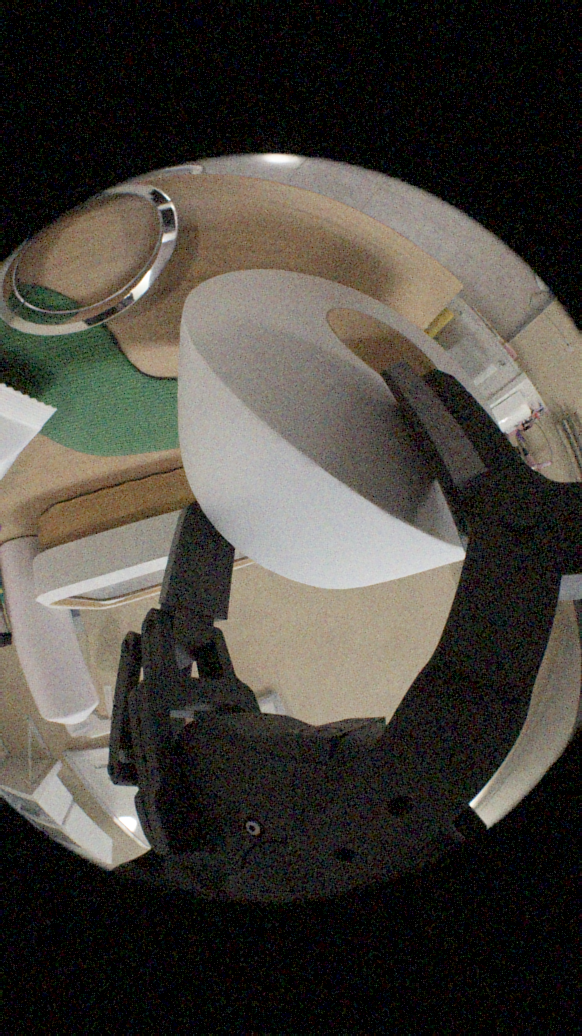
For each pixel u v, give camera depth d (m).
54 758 0.248
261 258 0.073
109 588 0.361
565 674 0.754
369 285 0.095
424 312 0.117
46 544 0.178
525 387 0.522
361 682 0.481
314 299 0.069
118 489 0.209
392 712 0.479
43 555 0.167
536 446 1.310
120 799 0.256
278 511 0.059
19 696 0.270
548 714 0.612
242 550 0.089
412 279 0.088
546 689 0.813
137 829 0.229
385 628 0.534
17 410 0.071
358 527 0.050
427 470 0.051
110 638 0.374
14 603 0.182
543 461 1.281
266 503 0.059
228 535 0.086
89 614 0.374
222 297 0.055
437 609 0.600
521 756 0.513
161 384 0.128
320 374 0.051
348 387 0.052
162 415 0.151
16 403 0.067
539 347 0.857
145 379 0.119
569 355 0.553
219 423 0.052
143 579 0.387
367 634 0.517
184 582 0.077
